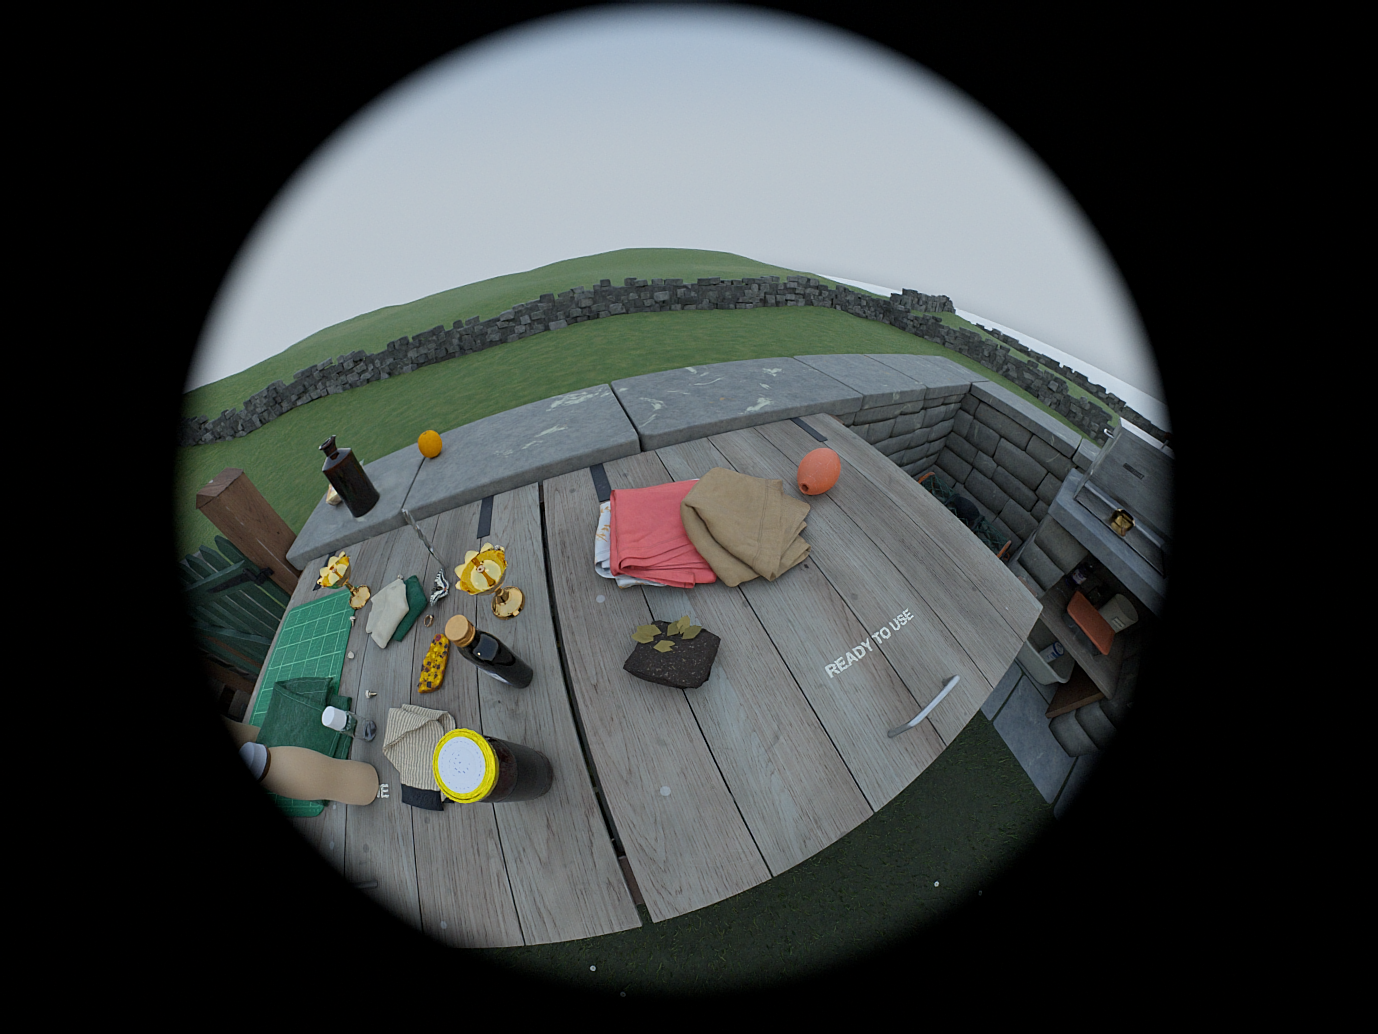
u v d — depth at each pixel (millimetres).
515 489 647
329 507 612
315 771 124
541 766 232
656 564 445
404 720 251
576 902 141
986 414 1107
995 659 277
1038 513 908
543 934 108
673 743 287
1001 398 1004
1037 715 598
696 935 362
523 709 313
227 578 332
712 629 398
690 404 829
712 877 165
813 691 317
